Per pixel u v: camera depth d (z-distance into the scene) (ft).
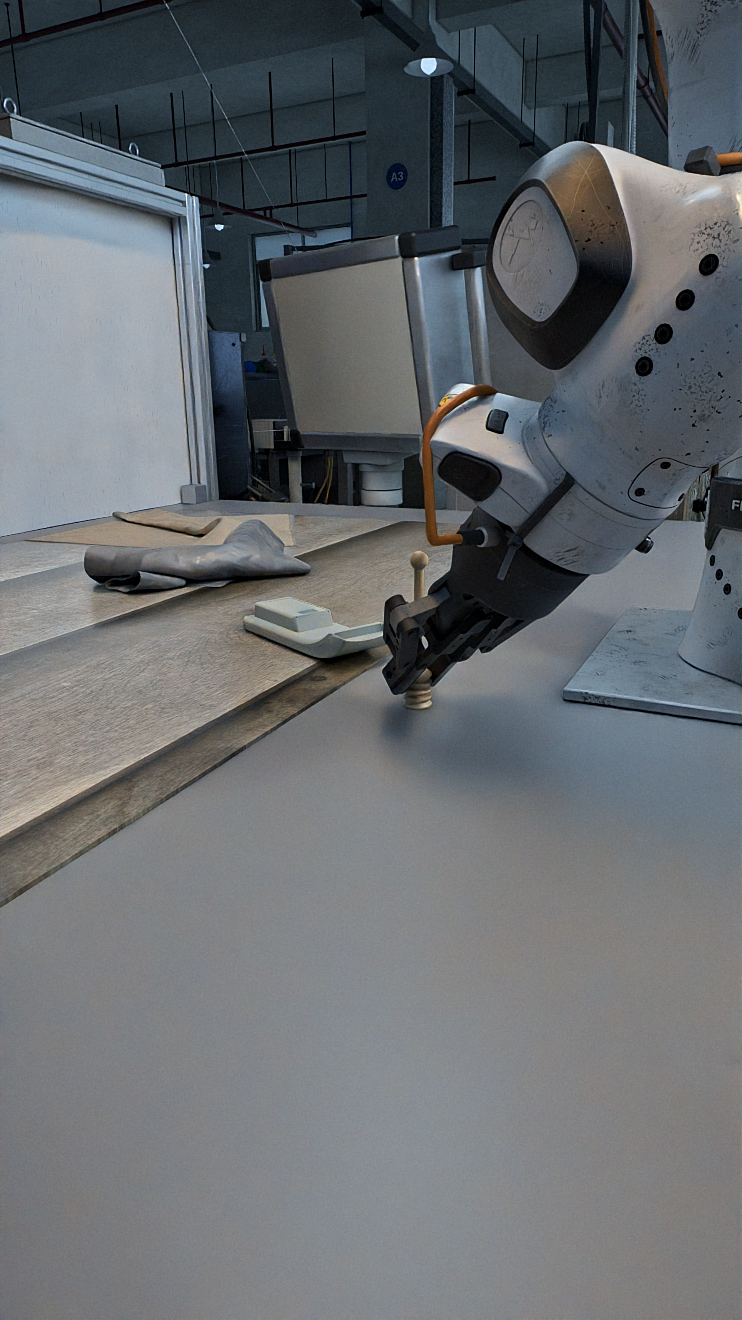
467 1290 0.683
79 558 3.807
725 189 1.118
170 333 5.552
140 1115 0.855
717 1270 0.695
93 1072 0.910
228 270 45.846
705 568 2.125
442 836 1.383
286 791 1.550
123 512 4.982
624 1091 0.874
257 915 1.181
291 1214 0.749
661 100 1.867
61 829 1.407
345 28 24.274
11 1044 0.952
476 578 1.569
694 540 4.042
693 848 1.333
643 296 1.198
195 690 2.064
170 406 5.629
